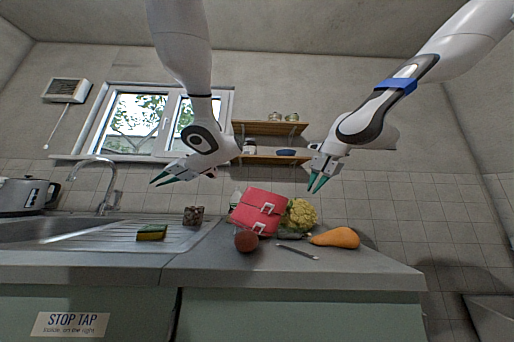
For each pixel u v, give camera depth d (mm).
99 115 1128
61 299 268
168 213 881
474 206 943
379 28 1102
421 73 294
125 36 1217
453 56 288
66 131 1032
